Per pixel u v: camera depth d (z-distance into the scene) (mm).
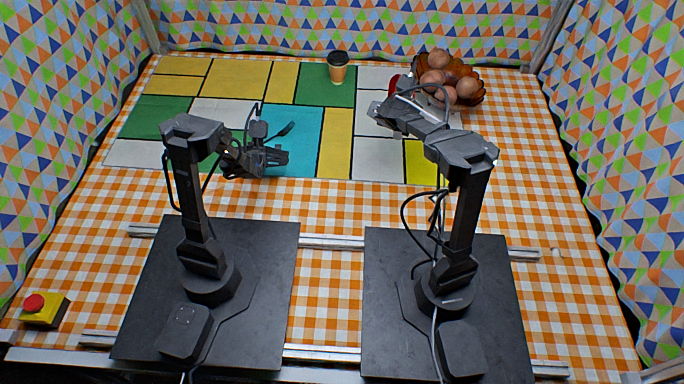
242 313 938
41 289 1000
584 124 1263
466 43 1515
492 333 922
